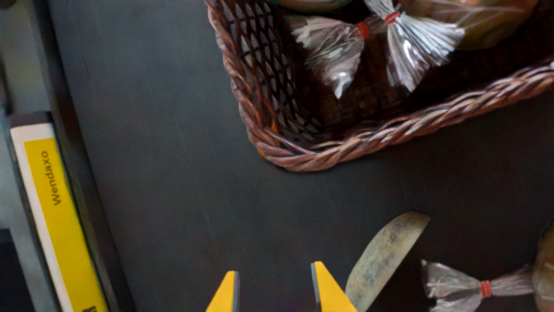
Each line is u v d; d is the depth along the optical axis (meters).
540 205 0.407
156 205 0.478
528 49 0.403
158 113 0.477
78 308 0.451
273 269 0.454
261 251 0.456
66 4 0.500
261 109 0.379
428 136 0.426
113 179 0.487
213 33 0.466
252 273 0.458
